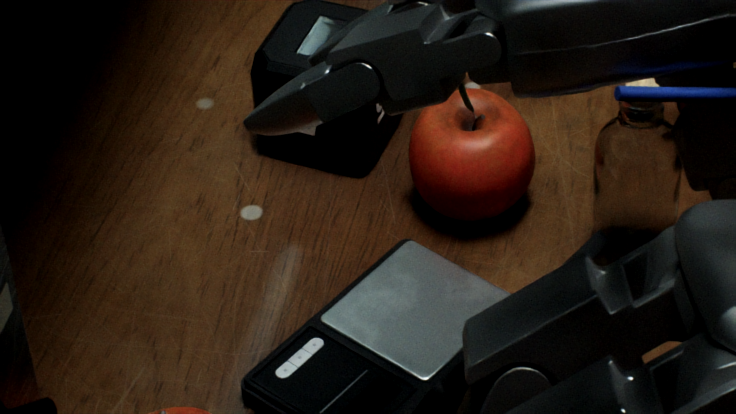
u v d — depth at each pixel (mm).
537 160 989
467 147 917
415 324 887
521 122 933
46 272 943
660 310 441
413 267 914
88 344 907
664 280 442
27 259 950
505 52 622
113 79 1050
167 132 1016
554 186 974
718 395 385
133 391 885
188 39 1073
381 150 994
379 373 868
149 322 916
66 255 951
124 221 968
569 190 972
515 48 613
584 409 396
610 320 442
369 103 647
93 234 961
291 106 655
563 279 458
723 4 602
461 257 940
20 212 975
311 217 965
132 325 915
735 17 603
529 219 958
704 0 602
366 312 893
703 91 614
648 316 441
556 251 941
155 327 913
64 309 924
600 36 605
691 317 411
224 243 953
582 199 967
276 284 931
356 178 984
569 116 1013
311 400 858
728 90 617
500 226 955
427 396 773
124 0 1101
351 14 984
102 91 1043
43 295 932
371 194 975
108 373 893
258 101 974
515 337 445
